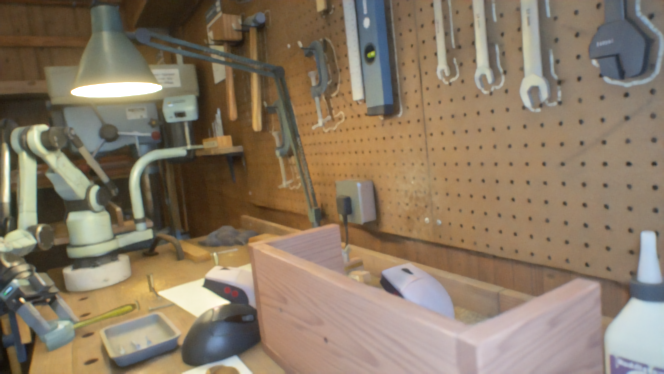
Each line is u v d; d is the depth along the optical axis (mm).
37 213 3042
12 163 2957
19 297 727
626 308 412
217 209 2019
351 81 890
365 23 794
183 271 1092
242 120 1496
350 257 965
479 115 654
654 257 394
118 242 1093
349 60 884
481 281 734
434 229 783
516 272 671
